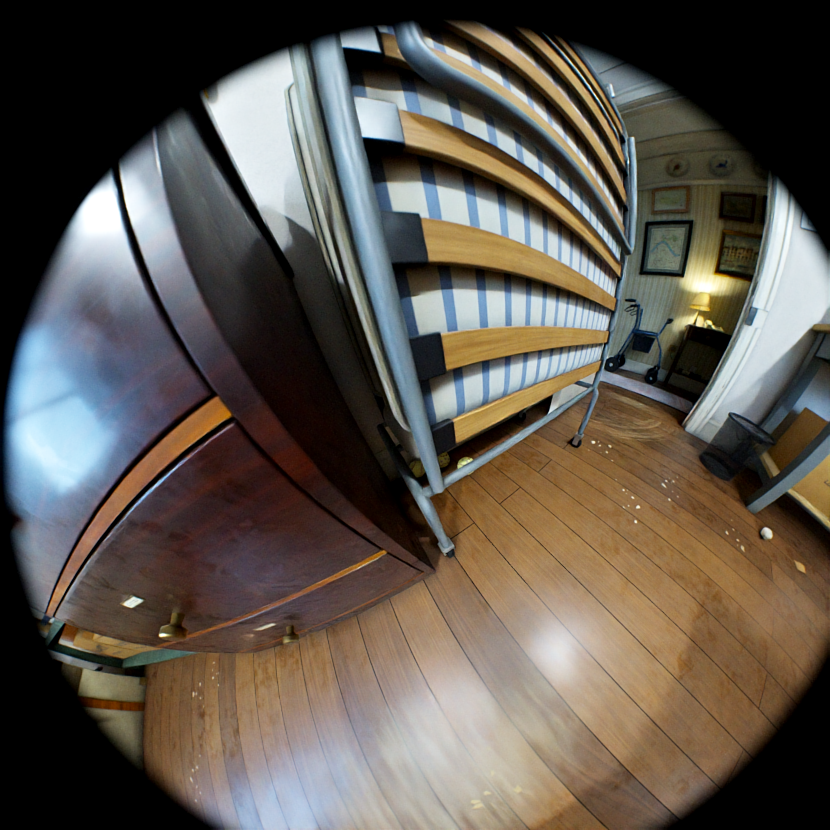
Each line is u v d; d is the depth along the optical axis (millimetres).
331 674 201
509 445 301
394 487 663
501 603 311
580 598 267
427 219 60
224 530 68
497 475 620
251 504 75
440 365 136
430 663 231
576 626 225
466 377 178
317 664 214
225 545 71
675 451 467
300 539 112
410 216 55
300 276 207
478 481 616
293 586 137
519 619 274
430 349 123
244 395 51
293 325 141
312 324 284
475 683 188
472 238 79
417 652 251
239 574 87
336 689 175
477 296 126
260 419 60
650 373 1046
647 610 178
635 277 811
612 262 155
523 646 228
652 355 1135
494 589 340
